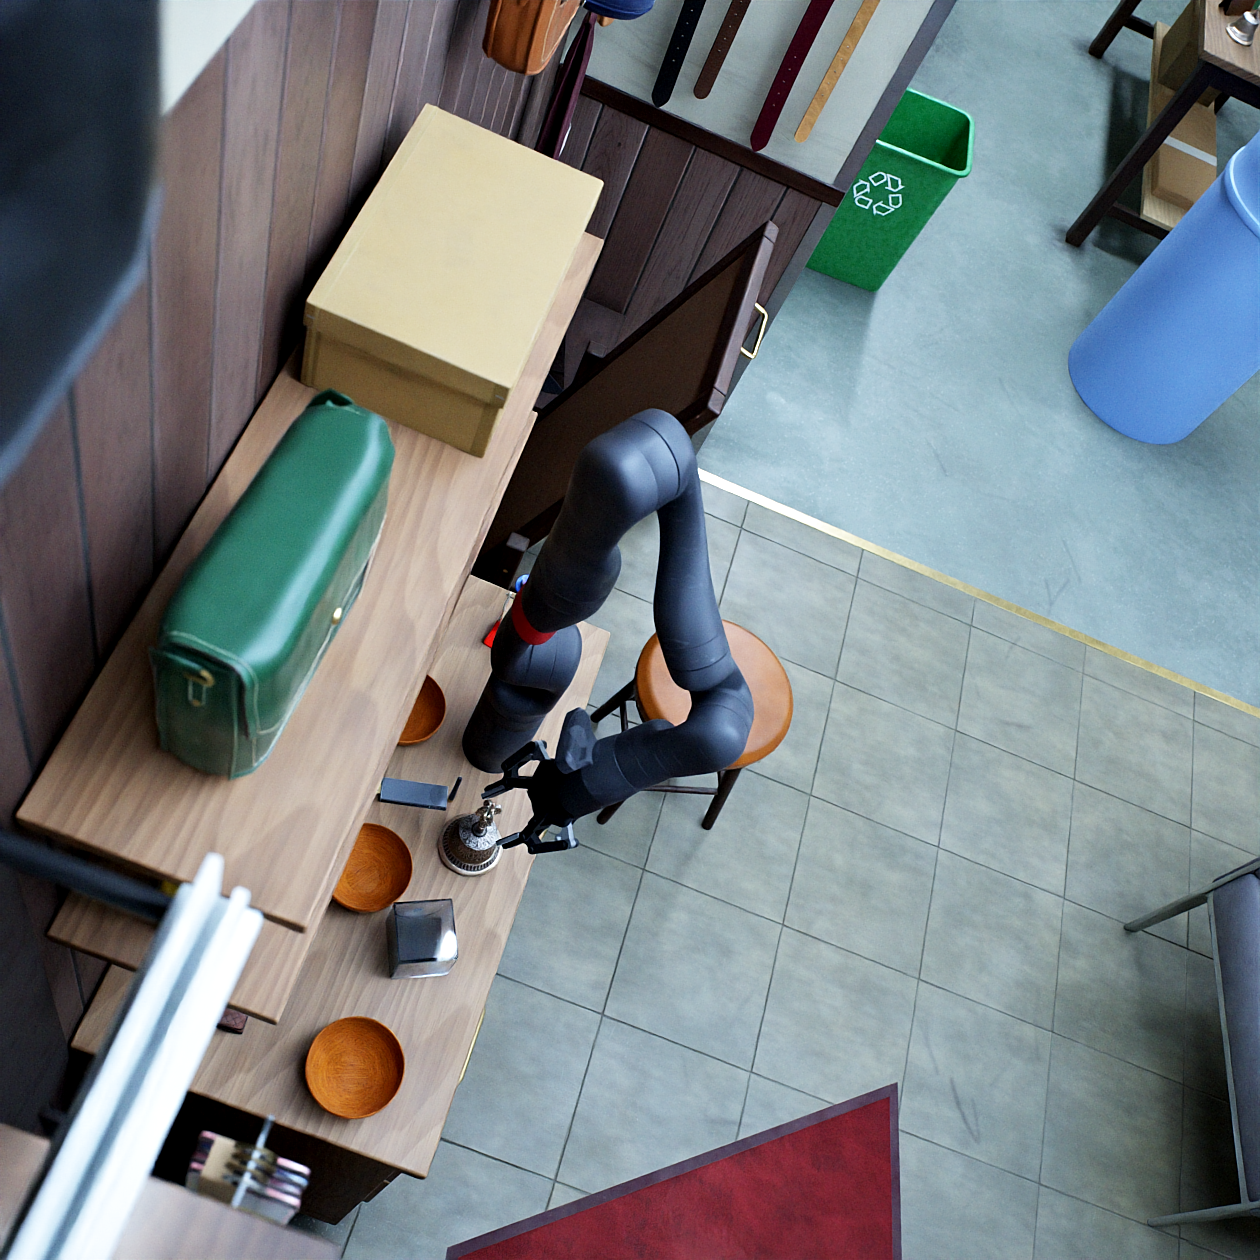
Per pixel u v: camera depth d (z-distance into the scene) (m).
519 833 1.564
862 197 3.669
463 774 1.847
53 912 1.202
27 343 0.289
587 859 2.797
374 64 1.104
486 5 1.490
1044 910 3.053
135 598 1.042
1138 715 3.429
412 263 1.163
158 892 0.599
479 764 1.845
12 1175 0.607
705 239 2.686
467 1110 2.478
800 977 2.800
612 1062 2.599
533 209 1.240
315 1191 1.990
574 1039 2.600
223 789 0.995
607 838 2.834
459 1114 2.471
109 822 0.959
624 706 2.822
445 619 1.472
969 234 4.235
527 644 1.546
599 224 2.730
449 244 1.187
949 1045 2.819
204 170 0.797
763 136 2.400
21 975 1.159
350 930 1.695
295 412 1.184
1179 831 3.279
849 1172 2.618
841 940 2.870
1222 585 3.759
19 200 0.271
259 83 0.833
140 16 0.279
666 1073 2.618
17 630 0.805
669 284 2.807
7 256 0.271
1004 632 3.440
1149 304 3.702
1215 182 3.529
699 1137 2.574
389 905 1.672
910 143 3.783
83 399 0.756
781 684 2.613
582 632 2.019
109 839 0.953
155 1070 0.539
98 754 0.982
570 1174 2.473
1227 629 3.677
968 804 3.141
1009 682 3.362
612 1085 2.577
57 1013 1.390
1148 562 3.720
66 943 1.199
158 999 0.538
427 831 1.791
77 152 0.281
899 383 3.797
